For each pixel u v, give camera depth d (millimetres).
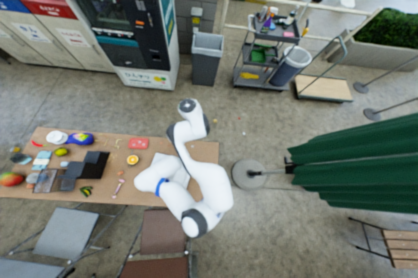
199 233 426
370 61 2587
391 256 1202
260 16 1476
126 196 950
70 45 1695
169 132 513
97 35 1344
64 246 1023
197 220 435
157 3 1048
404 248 1230
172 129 515
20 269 811
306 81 2281
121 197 946
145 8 1076
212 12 1801
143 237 1082
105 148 1056
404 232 1278
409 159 372
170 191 587
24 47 1769
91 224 1085
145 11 1095
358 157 489
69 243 1032
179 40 2199
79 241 1041
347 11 1927
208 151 1115
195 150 1109
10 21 1463
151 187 618
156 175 641
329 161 583
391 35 2217
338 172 541
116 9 1351
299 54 1875
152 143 1101
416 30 2113
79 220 1088
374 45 2304
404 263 1187
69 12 1341
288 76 1928
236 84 2118
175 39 1785
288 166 1003
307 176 664
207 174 466
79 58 1881
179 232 1113
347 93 2259
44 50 1793
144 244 1066
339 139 540
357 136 486
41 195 912
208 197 459
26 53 1861
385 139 427
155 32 1249
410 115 466
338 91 2258
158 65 1618
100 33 1316
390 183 398
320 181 584
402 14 2027
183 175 952
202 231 428
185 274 821
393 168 405
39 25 1483
